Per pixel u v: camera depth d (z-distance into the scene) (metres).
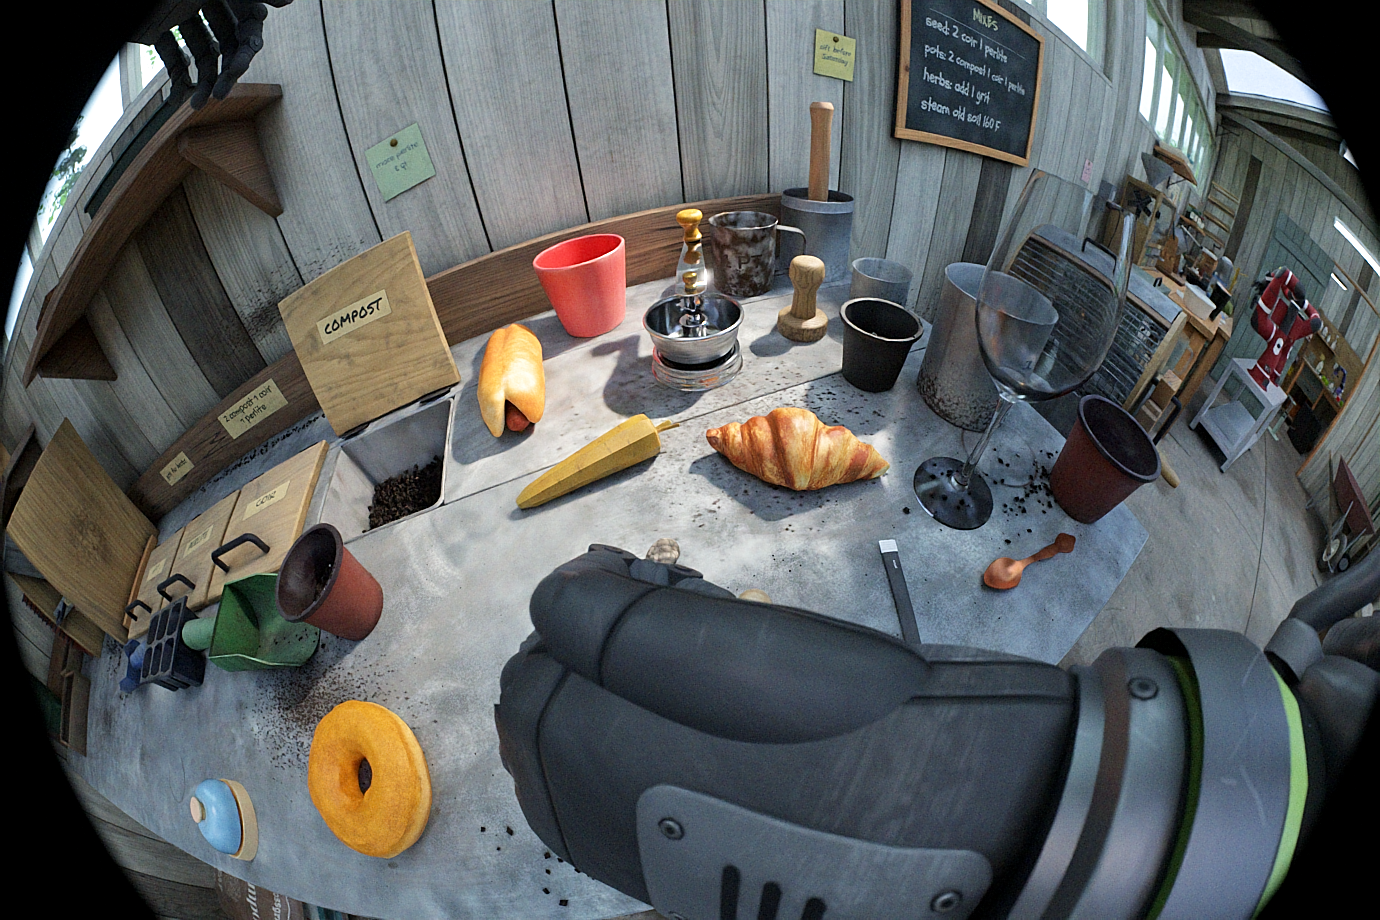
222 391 0.328
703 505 0.283
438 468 0.420
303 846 0.093
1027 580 0.218
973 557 0.237
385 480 0.412
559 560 0.259
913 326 0.325
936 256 0.748
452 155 0.339
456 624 0.226
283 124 0.181
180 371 0.253
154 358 0.203
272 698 0.164
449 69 0.258
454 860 0.123
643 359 0.407
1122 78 0.402
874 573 0.239
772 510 0.276
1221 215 1.080
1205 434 1.339
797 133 0.477
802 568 0.246
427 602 0.236
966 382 0.286
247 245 0.246
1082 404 0.223
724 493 0.288
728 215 0.472
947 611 0.215
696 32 0.328
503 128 0.344
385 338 0.345
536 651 0.055
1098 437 0.244
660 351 0.356
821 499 0.279
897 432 0.318
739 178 0.508
